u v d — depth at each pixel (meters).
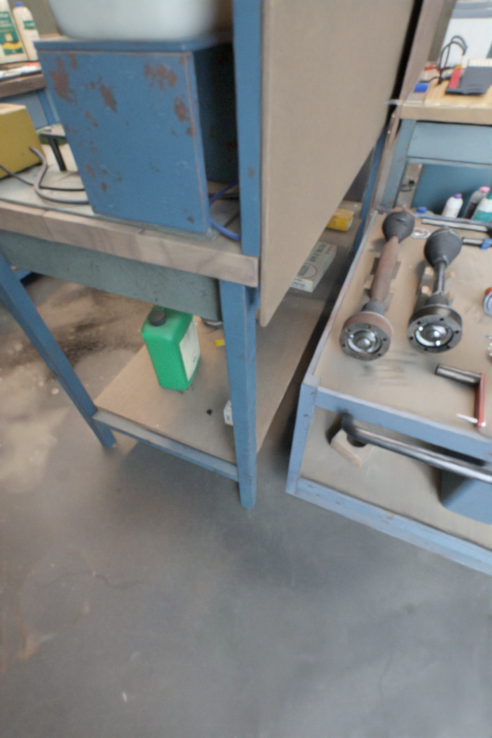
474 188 1.908
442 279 0.751
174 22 0.298
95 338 1.648
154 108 0.336
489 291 0.787
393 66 0.885
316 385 0.621
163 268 0.544
